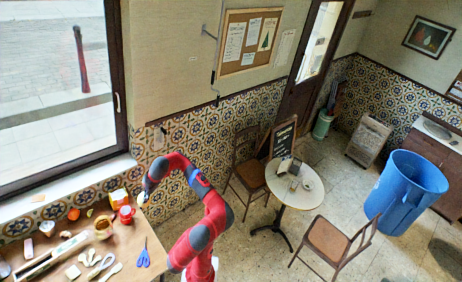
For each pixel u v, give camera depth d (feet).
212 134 8.556
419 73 12.167
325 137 14.855
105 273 5.228
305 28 9.188
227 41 6.865
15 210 5.209
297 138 14.301
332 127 15.839
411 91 12.588
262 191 10.992
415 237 10.725
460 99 11.121
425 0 11.337
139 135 6.428
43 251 5.310
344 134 15.512
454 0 10.655
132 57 5.287
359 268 9.204
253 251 8.918
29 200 5.419
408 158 10.629
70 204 6.021
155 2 5.053
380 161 14.187
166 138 7.145
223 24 6.516
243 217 9.595
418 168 10.552
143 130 6.438
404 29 12.166
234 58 7.389
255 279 8.233
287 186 7.978
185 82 6.613
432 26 11.358
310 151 13.660
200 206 9.854
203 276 5.499
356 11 11.513
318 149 13.922
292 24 8.610
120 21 5.167
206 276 5.561
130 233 5.934
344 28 11.398
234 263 8.484
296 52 9.640
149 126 6.458
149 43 5.393
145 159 6.985
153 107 6.298
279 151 10.161
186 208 9.673
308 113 13.602
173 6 5.356
